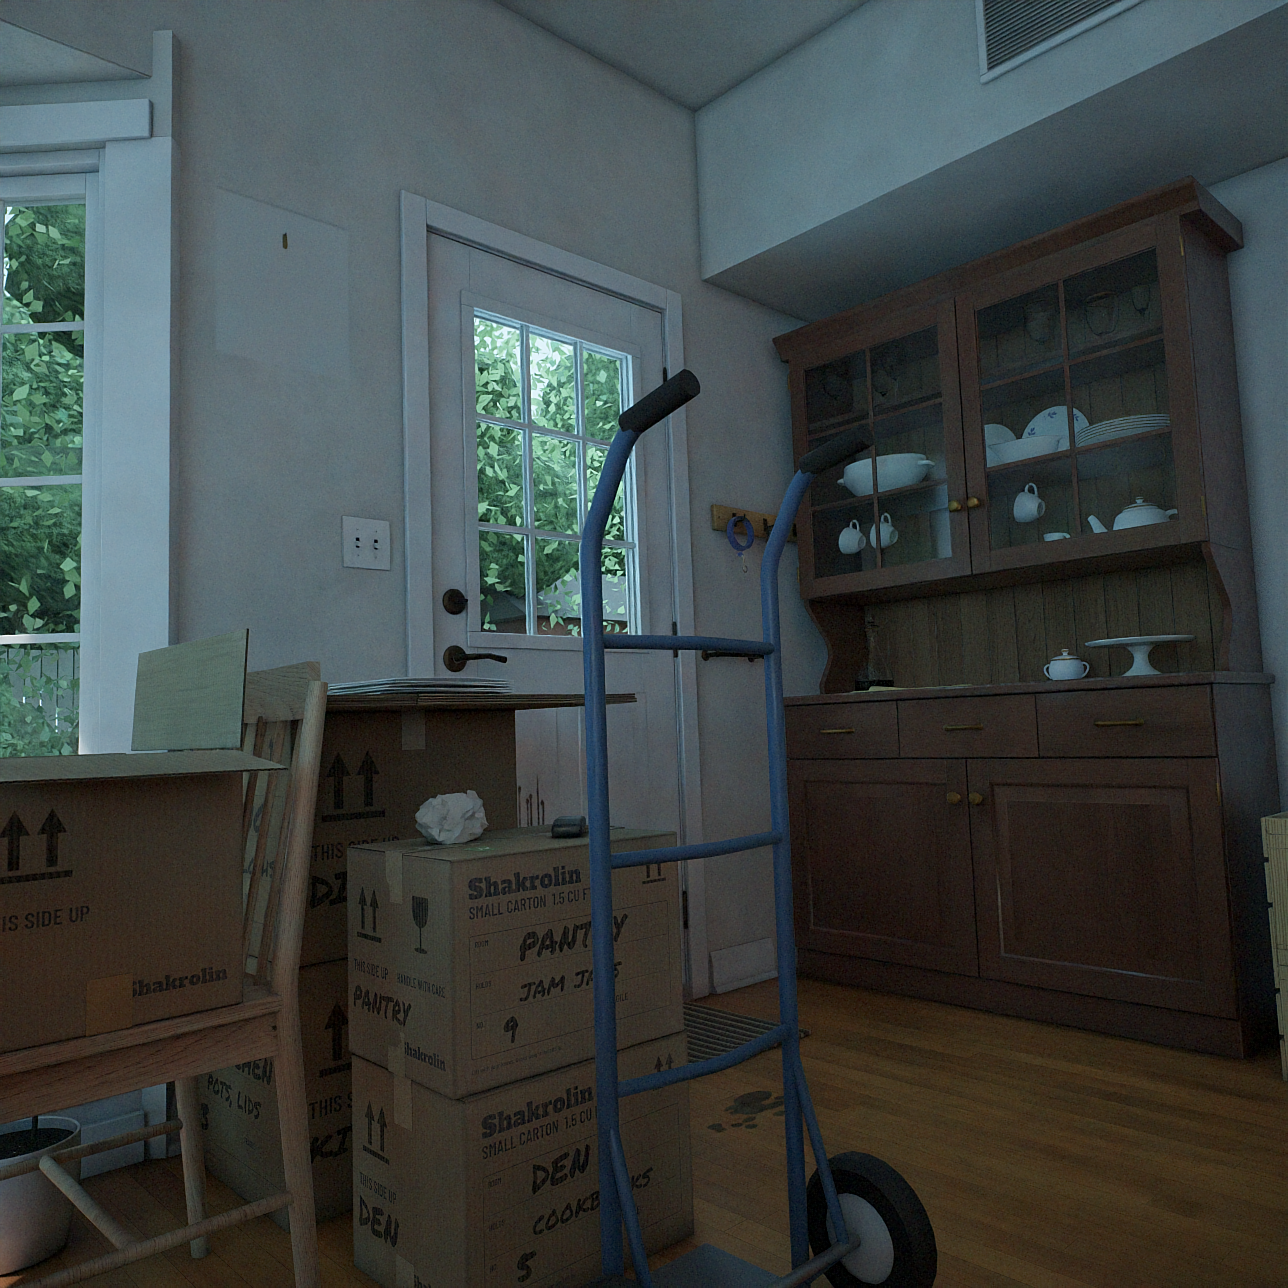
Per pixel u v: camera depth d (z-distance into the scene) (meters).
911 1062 2.316
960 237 3.004
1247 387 2.679
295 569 2.230
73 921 1.130
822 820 3.091
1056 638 3.012
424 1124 1.376
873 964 2.956
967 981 2.740
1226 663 2.453
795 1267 1.360
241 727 1.281
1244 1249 1.464
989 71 2.515
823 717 3.100
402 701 1.535
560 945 1.441
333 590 2.286
